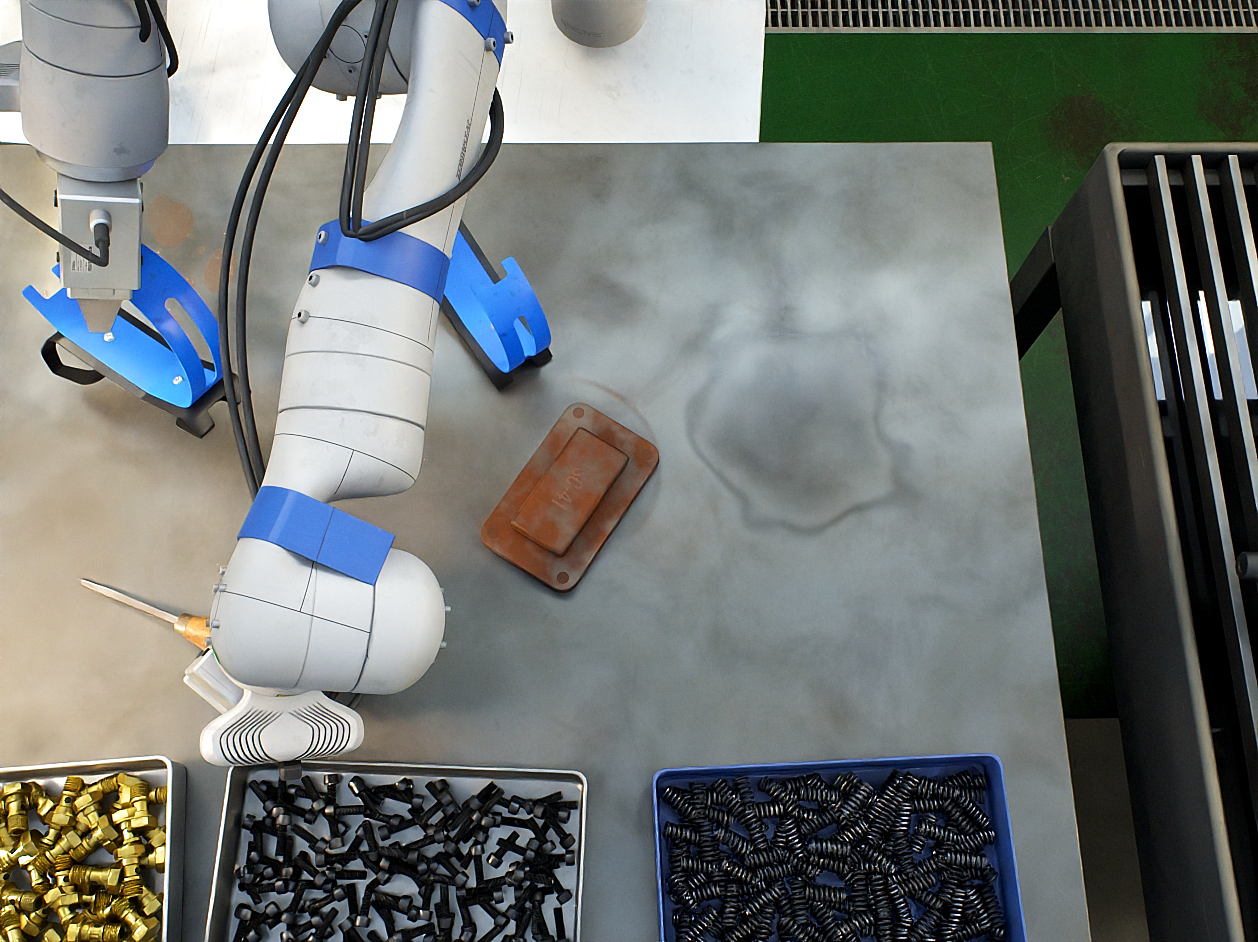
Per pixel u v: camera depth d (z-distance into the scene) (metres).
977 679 0.858
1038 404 1.835
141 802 0.801
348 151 0.564
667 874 0.811
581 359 0.932
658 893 0.777
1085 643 1.719
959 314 0.949
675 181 0.983
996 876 0.802
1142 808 0.936
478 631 0.863
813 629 0.868
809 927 0.790
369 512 0.890
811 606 0.873
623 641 0.863
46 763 0.830
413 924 0.800
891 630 0.868
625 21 1.144
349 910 0.796
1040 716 0.850
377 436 0.565
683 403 0.921
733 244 0.965
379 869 0.798
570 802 0.819
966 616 0.872
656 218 0.972
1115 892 1.461
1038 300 1.187
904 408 0.923
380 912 0.794
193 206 0.969
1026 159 1.971
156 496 0.892
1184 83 2.023
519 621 0.866
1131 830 1.484
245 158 0.984
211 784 0.827
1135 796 0.948
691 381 0.927
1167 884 0.894
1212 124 1.998
